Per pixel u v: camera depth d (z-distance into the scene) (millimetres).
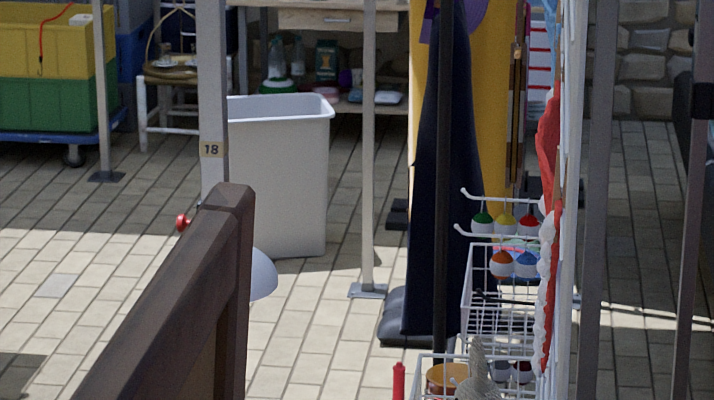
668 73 6589
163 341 632
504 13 3872
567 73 1192
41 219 5468
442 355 1622
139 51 6514
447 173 3223
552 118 1385
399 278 4935
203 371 777
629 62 6587
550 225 1114
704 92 3217
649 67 6585
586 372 2492
